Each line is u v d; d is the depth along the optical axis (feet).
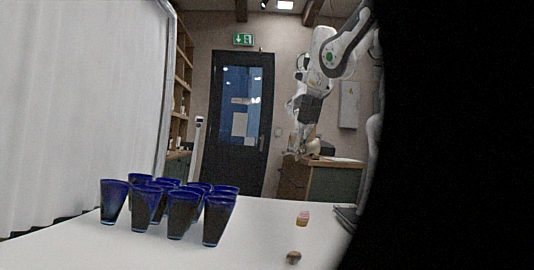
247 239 2.427
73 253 2.308
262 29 11.284
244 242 2.358
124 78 4.208
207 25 12.990
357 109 7.602
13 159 2.564
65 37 3.047
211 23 12.873
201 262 2.043
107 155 3.887
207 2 12.196
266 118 10.855
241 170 11.296
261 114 11.028
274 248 2.063
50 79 2.872
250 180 10.947
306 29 9.834
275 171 10.224
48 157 2.961
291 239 2.184
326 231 2.124
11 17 2.438
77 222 3.122
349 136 7.950
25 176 2.754
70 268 2.030
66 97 3.051
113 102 3.930
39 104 2.815
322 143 7.200
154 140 5.374
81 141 3.380
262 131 10.902
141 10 4.712
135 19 4.365
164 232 2.850
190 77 13.047
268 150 10.602
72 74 3.096
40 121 2.818
